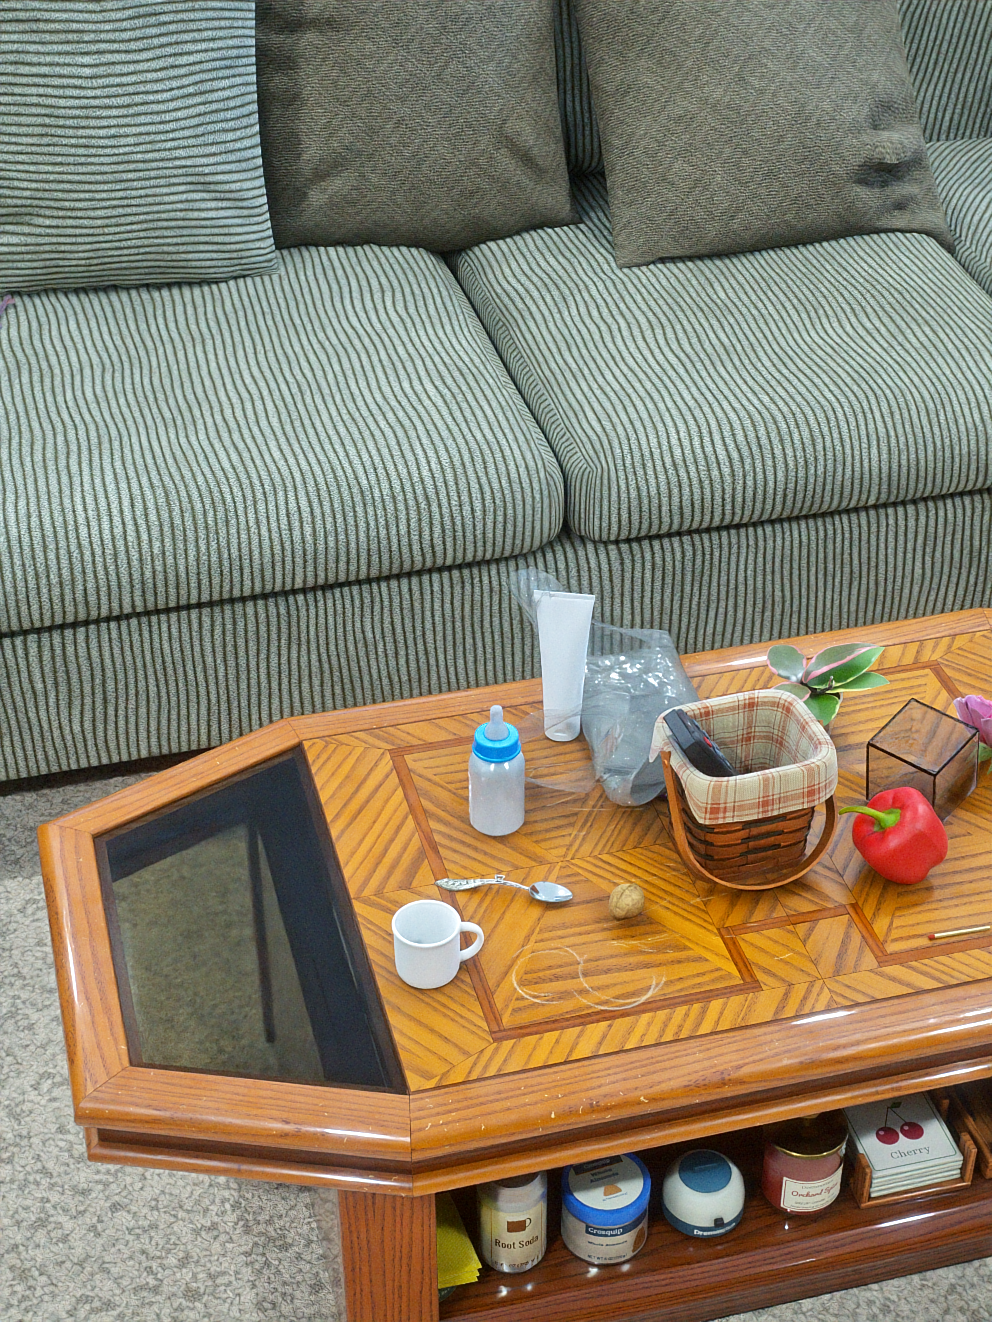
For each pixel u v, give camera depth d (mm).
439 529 2465
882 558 2706
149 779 2080
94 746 2558
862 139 2901
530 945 1884
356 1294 1865
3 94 2679
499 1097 1736
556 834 2009
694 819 1921
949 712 2164
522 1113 1725
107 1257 2112
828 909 1921
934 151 3238
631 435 2534
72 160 2698
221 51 2723
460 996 1832
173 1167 1764
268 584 2450
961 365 2657
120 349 2702
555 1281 1991
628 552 2607
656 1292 1994
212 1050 2343
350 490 2440
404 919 1847
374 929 1902
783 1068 1769
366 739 2131
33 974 2443
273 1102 1732
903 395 2599
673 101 2860
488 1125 1717
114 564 2384
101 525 2384
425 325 2743
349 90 2833
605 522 2537
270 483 2432
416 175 2875
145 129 2704
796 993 1833
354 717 2160
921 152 2973
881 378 2625
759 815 1889
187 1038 2358
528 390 2698
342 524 2435
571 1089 1743
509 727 1971
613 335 2716
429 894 1940
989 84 3357
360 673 2597
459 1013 1815
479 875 1961
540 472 2498
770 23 2878
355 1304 1872
